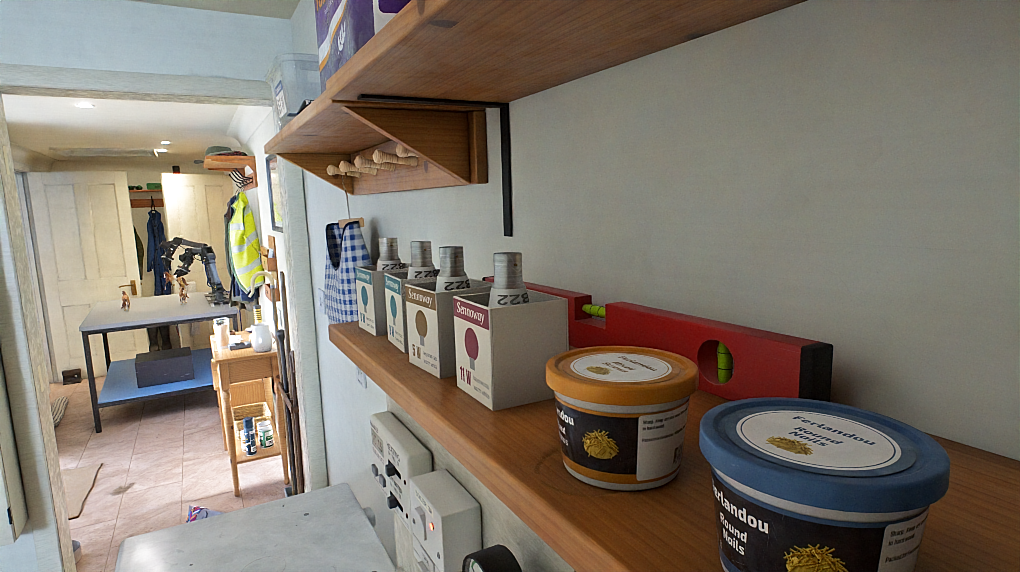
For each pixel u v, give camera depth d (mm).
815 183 402
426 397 443
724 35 456
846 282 389
